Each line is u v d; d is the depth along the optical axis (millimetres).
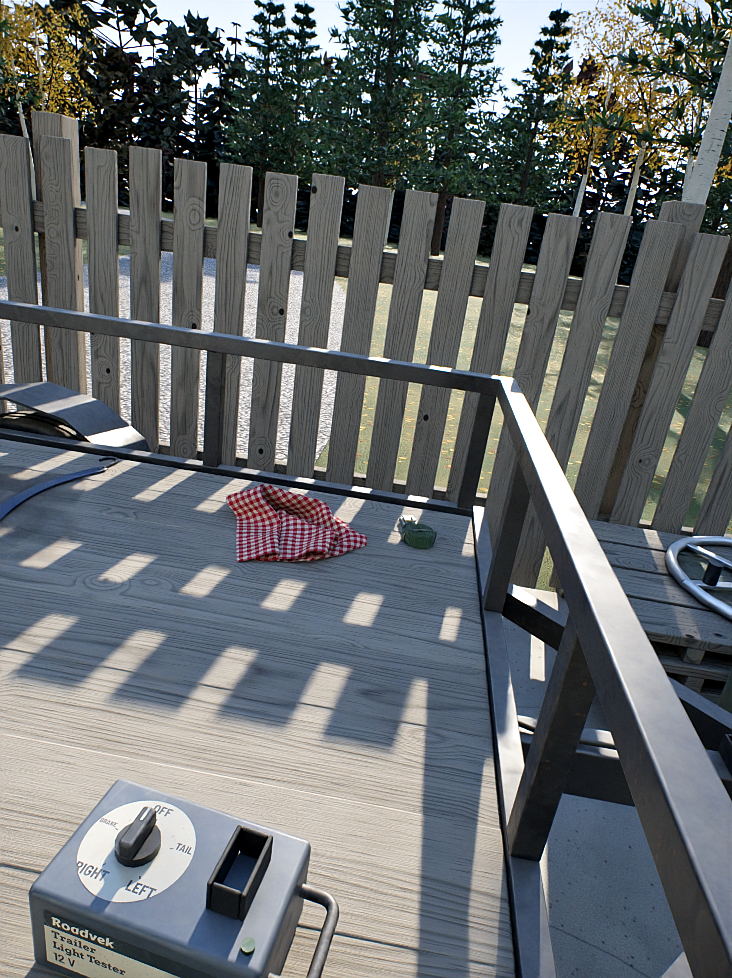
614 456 1886
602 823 1294
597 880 1173
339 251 1783
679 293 1708
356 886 573
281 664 846
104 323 1336
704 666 1375
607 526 1873
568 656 526
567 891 1144
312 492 1397
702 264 1677
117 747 685
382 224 1729
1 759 648
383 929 540
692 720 946
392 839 622
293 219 1750
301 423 1957
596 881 1170
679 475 1884
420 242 1734
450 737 765
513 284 1746
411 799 673
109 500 1232
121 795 530
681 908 288
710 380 1779
